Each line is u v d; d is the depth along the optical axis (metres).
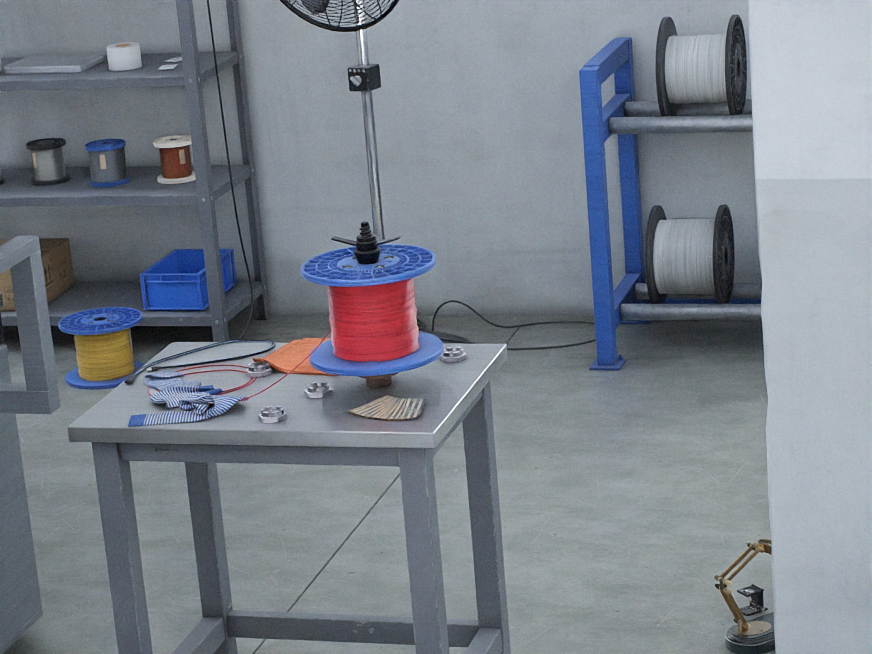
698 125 6.733
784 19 3.734
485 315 7.513
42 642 5.319
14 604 5.226
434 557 4.298
